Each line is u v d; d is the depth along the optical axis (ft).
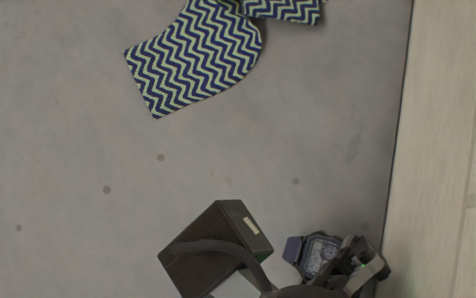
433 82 2.185
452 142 1.940
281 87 2.526
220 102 2.526
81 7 2.526
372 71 2.526
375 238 2.526
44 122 2.526
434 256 1.960
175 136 2.526
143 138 2.526
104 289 2.526
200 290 1.961
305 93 2.526
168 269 2.008
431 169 2.094
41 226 2.526
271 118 2.526
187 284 1.980
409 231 2.230
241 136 2.526
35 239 2.526
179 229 2.526
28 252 2.526
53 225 2.526
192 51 2.518
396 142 2.535
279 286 2.526
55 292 2.526
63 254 2.526
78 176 2.526
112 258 2.526
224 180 2.526
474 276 1.655
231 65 2.518
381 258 2.112
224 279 1.931
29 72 2.526
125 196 2.526
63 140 2.526
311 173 2.526
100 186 2.526
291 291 1.992
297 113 2.526
